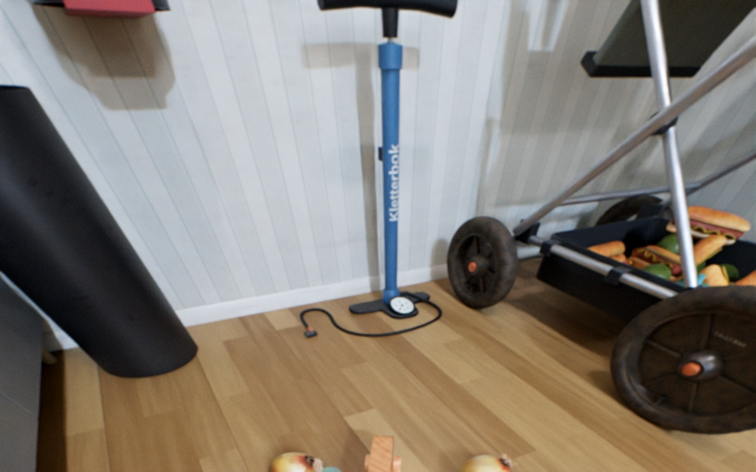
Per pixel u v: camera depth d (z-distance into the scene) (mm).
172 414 686
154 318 683
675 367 622
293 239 845
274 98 636
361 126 721
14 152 440
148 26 519
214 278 843
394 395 735
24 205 474
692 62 672
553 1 686
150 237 726
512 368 806
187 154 648
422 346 860
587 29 747
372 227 901
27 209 478
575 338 897
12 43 485
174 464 604
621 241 916
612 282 693
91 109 560
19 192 463
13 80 509
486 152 867
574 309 1000
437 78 709
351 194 818
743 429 558
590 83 836
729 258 819
